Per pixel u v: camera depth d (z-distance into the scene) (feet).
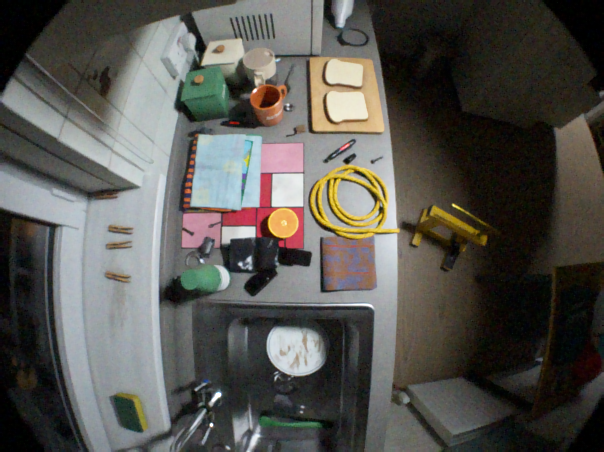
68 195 1.467
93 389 1.621
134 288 1.736
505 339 5.043
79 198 1.694
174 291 2.294
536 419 2.477
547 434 1.912
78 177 1.439
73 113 0.976
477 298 5.172
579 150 5.637
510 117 5.113
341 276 2.276
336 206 2.345
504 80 3.874
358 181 2.362
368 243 2.307
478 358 5.011
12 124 0.598
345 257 2.301
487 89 4.344
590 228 5.322
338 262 2.283
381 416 2.148
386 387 2.183
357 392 2.175
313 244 2.334
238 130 2.461
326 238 2.305
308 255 2.287
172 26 1.776
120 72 1.299
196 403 2.169
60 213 1.415
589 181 5.508
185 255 2.330
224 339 2.237
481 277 4.974
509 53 3.129
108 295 1.729
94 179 1.524
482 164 5.518
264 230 2.346
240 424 2.338
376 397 2.173
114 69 1.226
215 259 2.325
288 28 2.115
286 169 2.407
